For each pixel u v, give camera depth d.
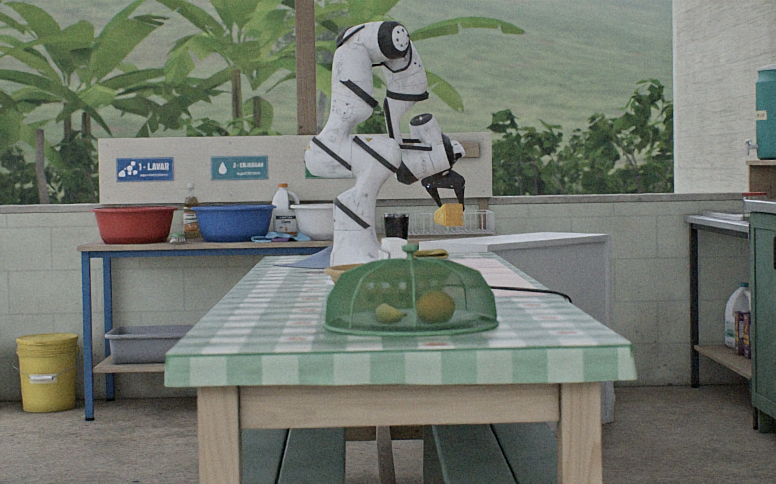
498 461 2.817
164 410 5.919
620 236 6.309
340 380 2.299
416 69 3.727
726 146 7.774
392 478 3.776
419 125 3.849
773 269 4.935
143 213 5.718
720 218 5.882
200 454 2.367
